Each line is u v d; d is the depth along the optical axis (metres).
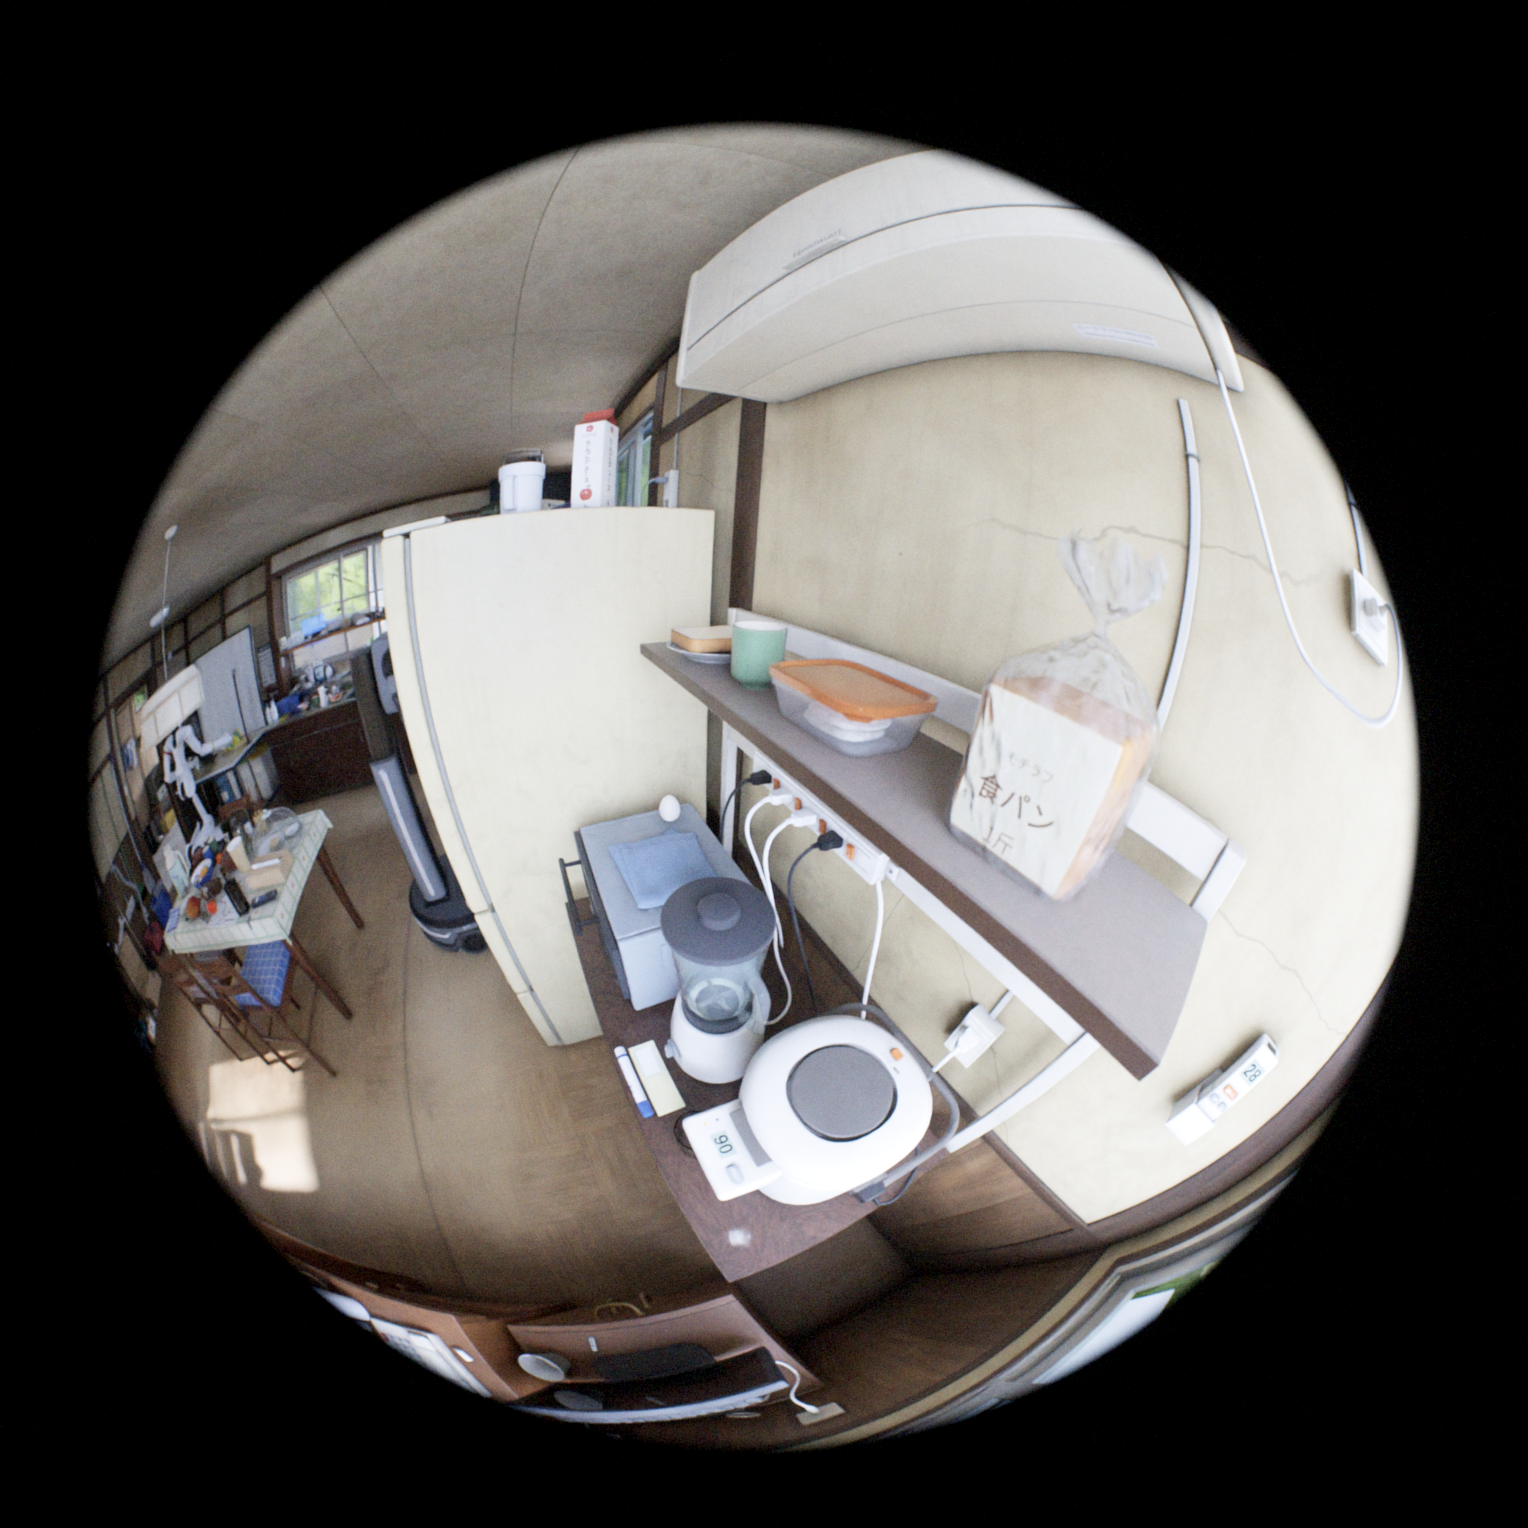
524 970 1.135
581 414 1.484
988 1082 0.504
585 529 0.701
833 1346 0.326
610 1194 0.938
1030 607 0.367
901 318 0.240
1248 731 0.183
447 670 0.693
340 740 2.546
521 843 0.952
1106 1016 0.156
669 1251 0.775
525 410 1.267
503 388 0.960
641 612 0.844
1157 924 0.207
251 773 2.229
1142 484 0.203
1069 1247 0.252
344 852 2.137
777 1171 0.335
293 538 1.651
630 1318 0.309
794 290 0.233
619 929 0.656
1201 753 0.234
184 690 0.425
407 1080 1.079
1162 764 0.274
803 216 0.136
